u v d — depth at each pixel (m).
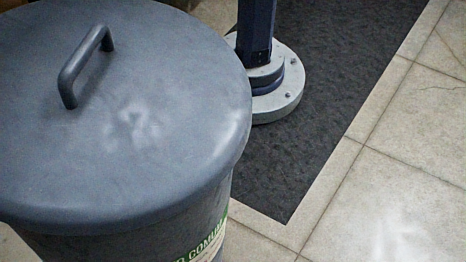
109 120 0.513
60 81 0.488
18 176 0.477
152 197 0.483
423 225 1.178
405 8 1.639
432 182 1.252
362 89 1.416
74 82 0.535
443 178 1.262
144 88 0.541
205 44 0.604
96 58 0.558
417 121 1.367
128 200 0.476
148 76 0.552
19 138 0.495
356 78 1.439
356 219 1.173
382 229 1.163
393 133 1.336
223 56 0.598
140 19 0.612
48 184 0.474
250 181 1.206
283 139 1.289
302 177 1.226
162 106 0.533
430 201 1.219
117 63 0.557
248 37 1.184
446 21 1.622
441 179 1.261
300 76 1.355
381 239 1.147
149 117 0.522
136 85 0.541
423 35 1.575
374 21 1.590
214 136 0.527
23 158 0.485
